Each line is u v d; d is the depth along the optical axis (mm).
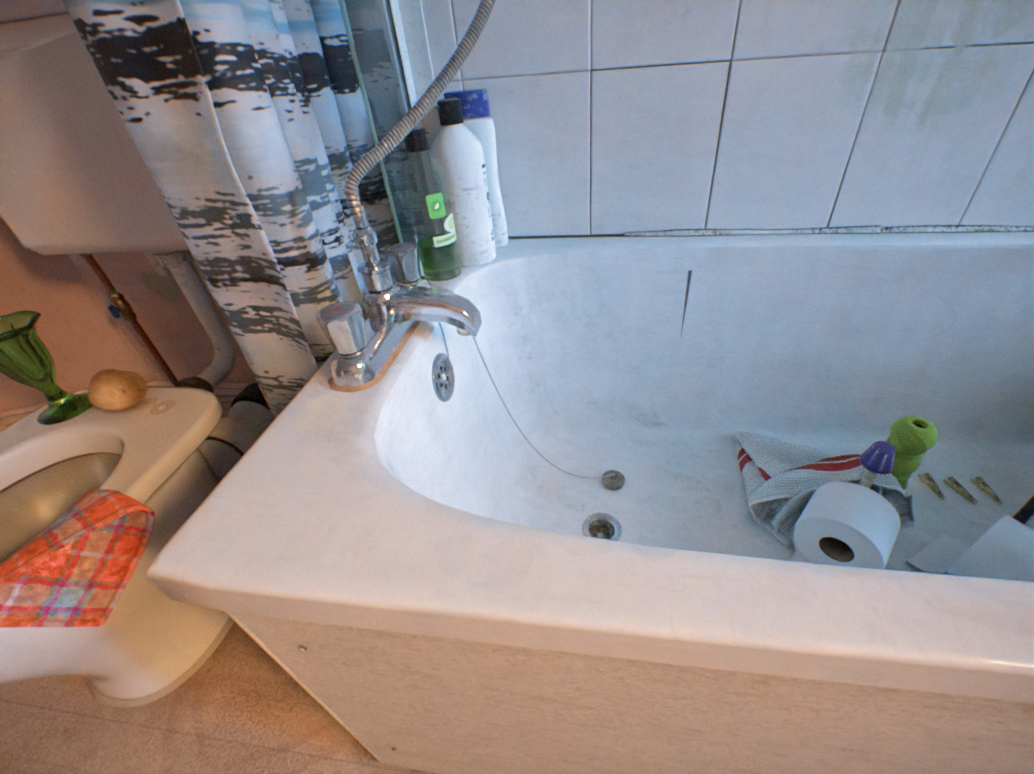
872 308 789
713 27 628
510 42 670
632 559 316
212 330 939
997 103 634
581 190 787
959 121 654
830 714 349
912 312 783
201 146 429
